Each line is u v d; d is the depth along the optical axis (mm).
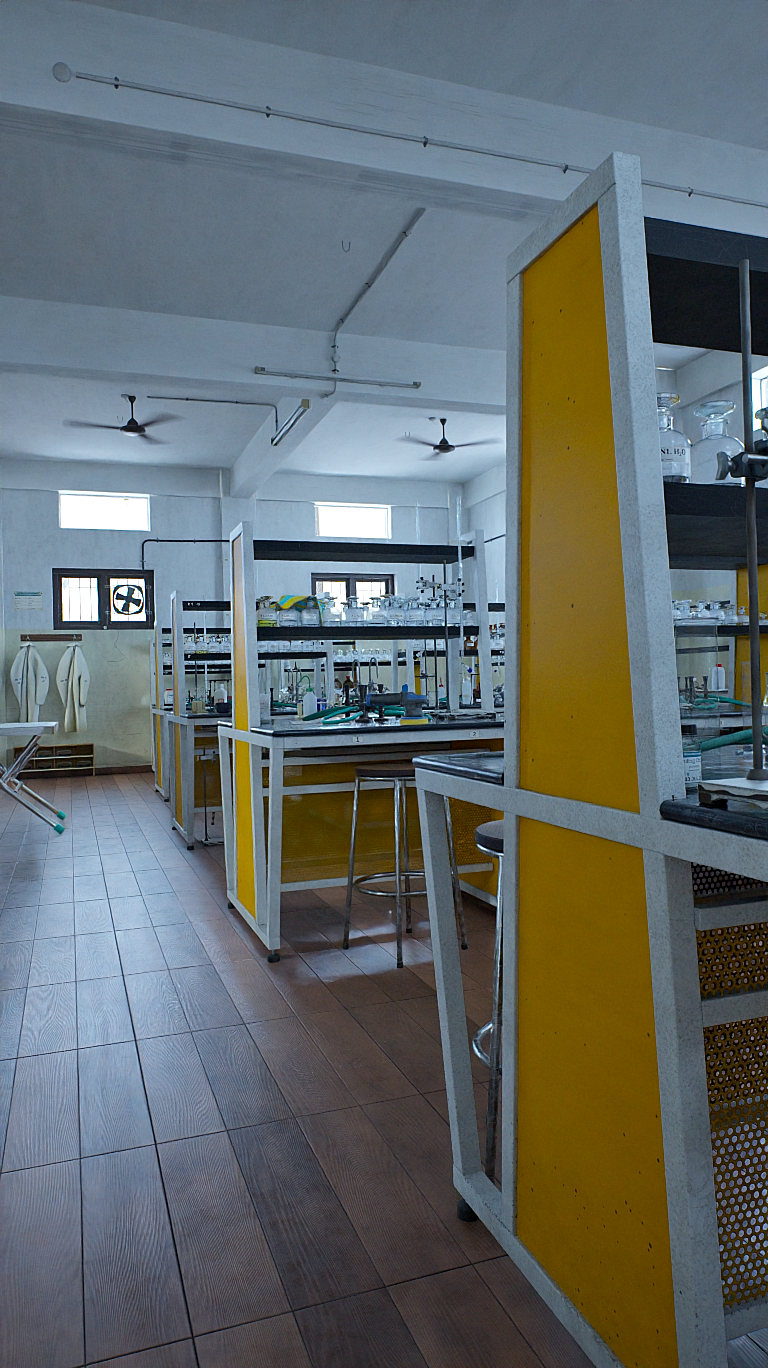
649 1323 1079
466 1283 1421
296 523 11267
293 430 8142
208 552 10897
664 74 3973
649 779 1043
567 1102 1249
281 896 4101
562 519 1226
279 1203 1655
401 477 11537
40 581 10259
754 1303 1043
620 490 1084
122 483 10515
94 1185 1732
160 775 8091
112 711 10501
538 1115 1328
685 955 1021
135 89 3538
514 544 1343
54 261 5543
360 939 3371
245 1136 1907
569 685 1218
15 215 5000
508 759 1377
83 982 2953
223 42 3656
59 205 4909
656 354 7400
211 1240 1549
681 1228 1006
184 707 5594
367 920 3642
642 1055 1080
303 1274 1453
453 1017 1634
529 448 1308
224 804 3962
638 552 1053
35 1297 1415
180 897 4134
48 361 6090
